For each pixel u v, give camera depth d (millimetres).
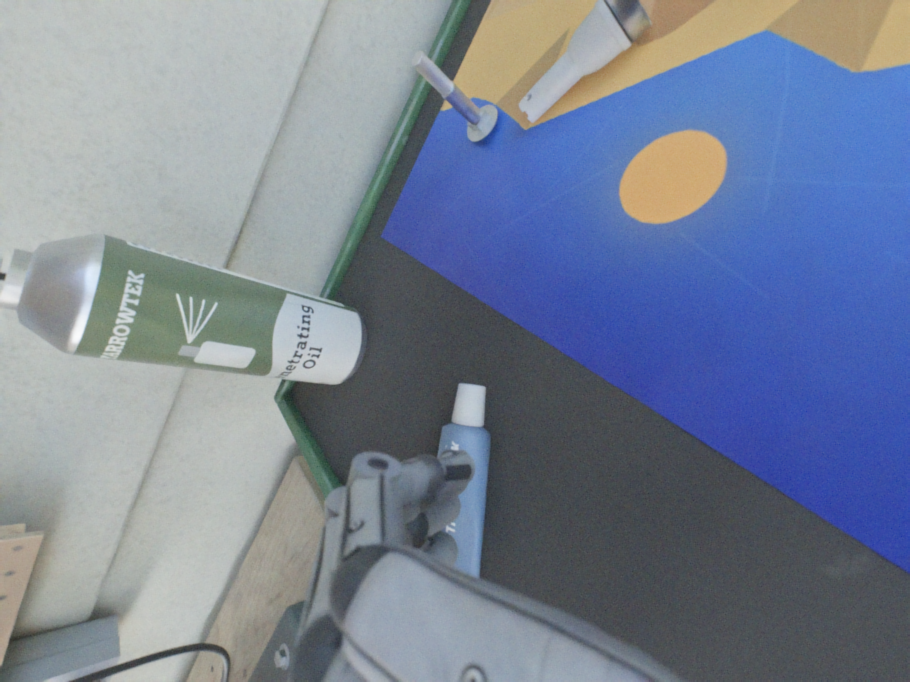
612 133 200
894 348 122
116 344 200
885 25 138
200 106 278
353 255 346
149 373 340
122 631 467
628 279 181
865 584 118
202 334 222
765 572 133
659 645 149
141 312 200
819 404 131
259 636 423
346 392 313
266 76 290
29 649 380
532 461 197
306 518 405
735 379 148
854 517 122
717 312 155
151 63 255
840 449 126
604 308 186
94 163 261
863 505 121
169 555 454
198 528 459
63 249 188
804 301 139
